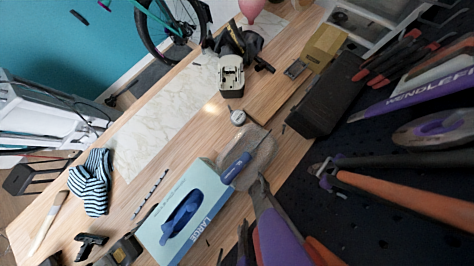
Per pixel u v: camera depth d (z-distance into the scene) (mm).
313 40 326
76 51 1119
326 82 274
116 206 316
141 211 309
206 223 237
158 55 1020
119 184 331
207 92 390
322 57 330
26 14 816
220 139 348
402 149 115
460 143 65
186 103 384
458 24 160
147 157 346
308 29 438
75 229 305
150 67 1670
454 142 66
